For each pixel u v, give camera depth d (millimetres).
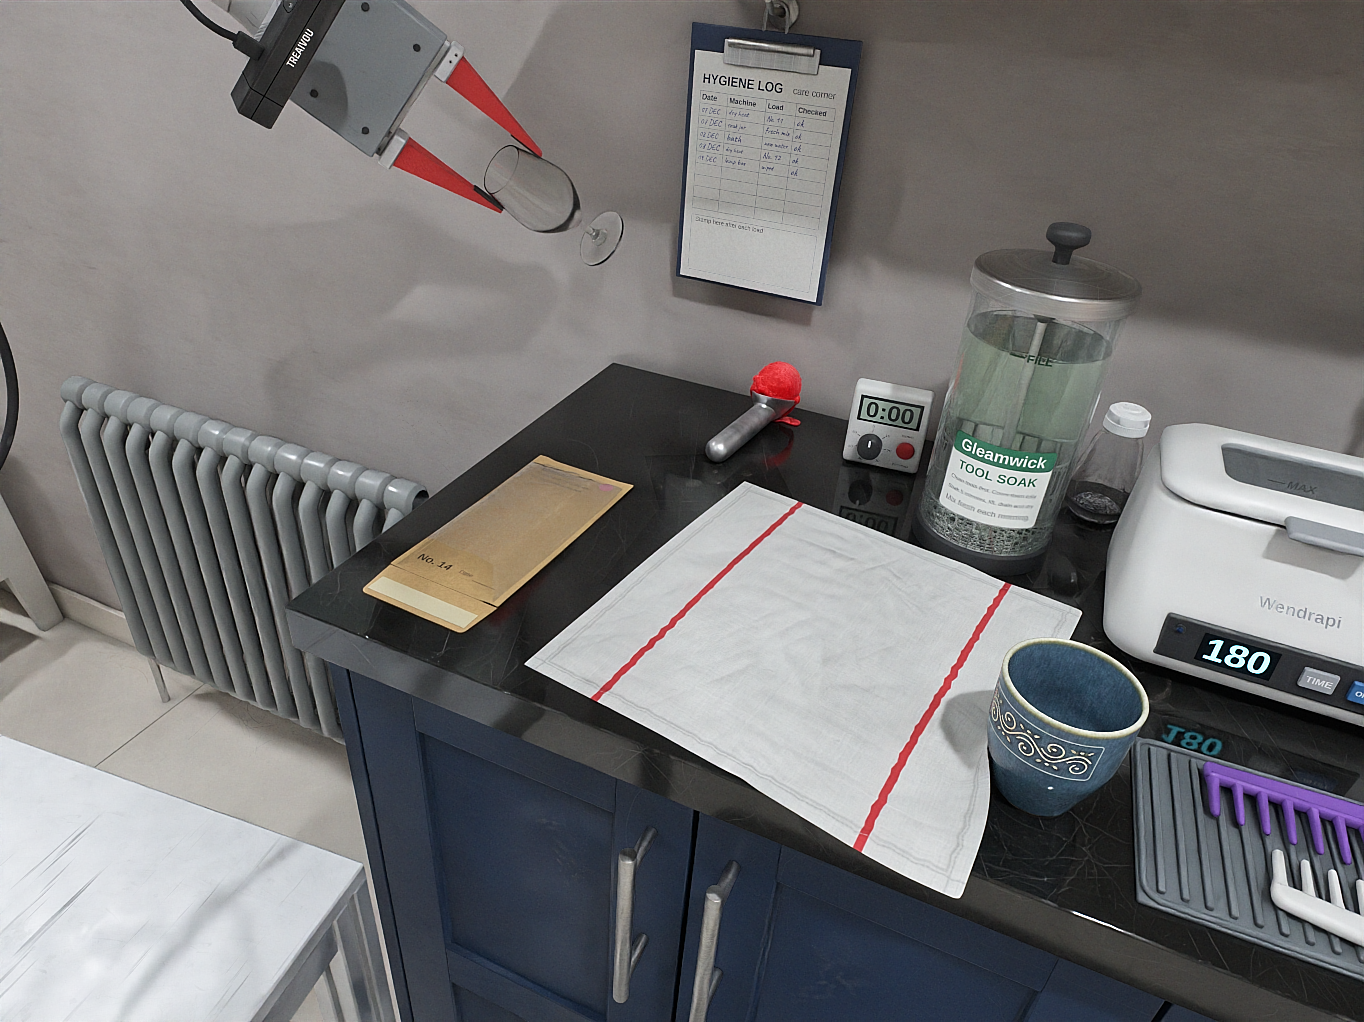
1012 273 627
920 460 880
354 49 734
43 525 1787
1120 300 604
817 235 856
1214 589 600
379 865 811
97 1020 565
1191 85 703
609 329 1029
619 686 588
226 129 1115
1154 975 469
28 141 1270
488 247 1042
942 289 856
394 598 647
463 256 1062
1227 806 535
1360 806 526
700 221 897
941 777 541
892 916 561
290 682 1545
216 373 1347
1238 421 806
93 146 1223
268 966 601
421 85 771
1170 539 612
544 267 1024
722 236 895
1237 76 689
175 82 1112
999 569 721
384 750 712
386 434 1262
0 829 674
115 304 1366
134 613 1529
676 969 694
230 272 1233
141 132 1175
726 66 816
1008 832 512
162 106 1139
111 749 1630
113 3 1092
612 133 914
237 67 1063
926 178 814
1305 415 782
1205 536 602
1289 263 733
